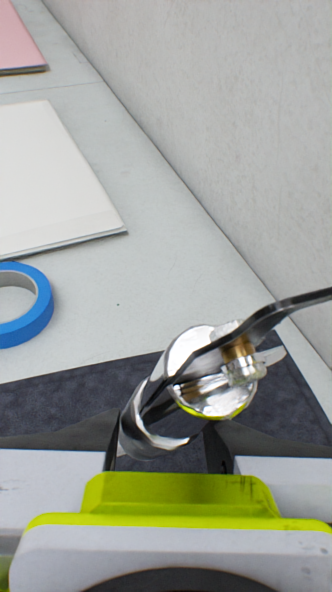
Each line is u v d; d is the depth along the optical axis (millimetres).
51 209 603
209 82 543
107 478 82
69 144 726
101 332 481
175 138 681
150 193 665
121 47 802
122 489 79
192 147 634
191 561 68
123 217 622
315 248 435
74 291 521
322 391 440
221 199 592
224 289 532
